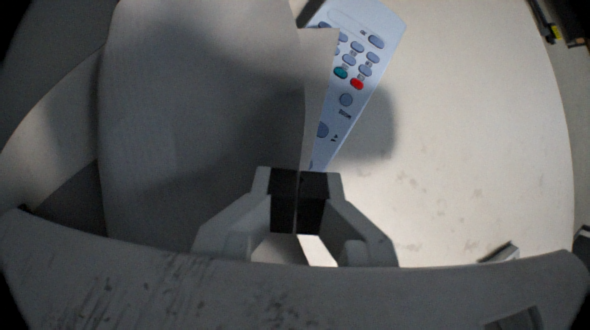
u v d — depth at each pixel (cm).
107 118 12.9
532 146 17.2
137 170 13.2
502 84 16.6
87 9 63.4
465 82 16.6
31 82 36.7
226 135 12.5
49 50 43.6
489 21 16.1
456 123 16.9
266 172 9.0
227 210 7.2
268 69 11.6
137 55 12.7
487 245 17.9
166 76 12.8
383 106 16.6
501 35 16.2
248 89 12.0
